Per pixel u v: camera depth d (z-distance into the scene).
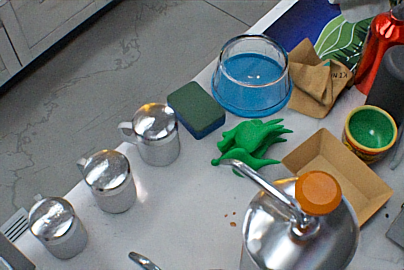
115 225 0.775
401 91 0.745
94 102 2.044
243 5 2.338
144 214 0.785
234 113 0.879
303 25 1.003
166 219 0.779
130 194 0.763
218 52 2.175
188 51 2.183
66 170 1.871
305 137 0.855
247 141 0.791
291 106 0.886
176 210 0.787
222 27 2.259
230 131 0.834
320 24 1.004
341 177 0.810
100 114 2.010
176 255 0.746
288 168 0.794
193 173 0.823
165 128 0.762
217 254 0.745
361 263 0.728
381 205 0.737
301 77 0.893
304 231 0.557
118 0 2.353
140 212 0.787
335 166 0.819
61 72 2.140
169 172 0.825
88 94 2.068
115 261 0.742
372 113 0.812
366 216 0.737
